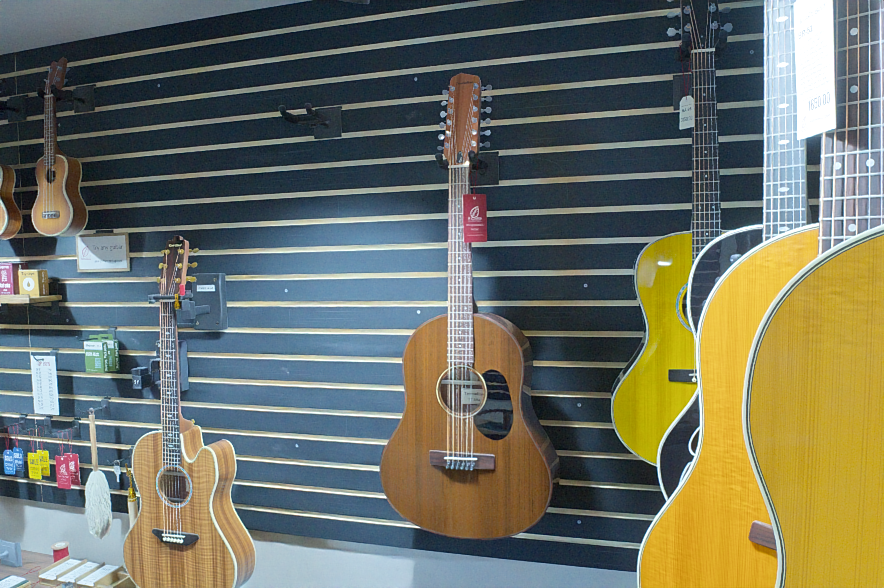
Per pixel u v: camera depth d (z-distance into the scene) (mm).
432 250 1726
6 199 2006
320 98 1790
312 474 1873
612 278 1598
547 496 1407
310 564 1918
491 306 1690
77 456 2087
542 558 1694
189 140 1920
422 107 1708
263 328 1904
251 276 1904
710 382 640
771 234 857
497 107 1652
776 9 840
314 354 1846
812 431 340
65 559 2078
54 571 2007
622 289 1593
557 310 1642
